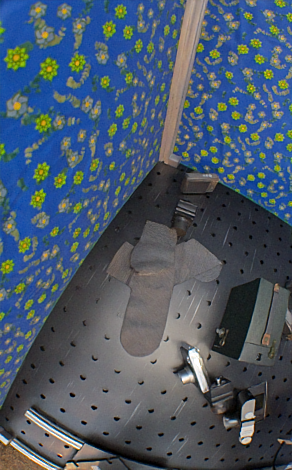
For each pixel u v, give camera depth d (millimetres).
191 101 337
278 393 260
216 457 183
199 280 373
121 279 359
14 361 226
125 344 306
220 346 286
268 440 191
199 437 218
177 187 476
